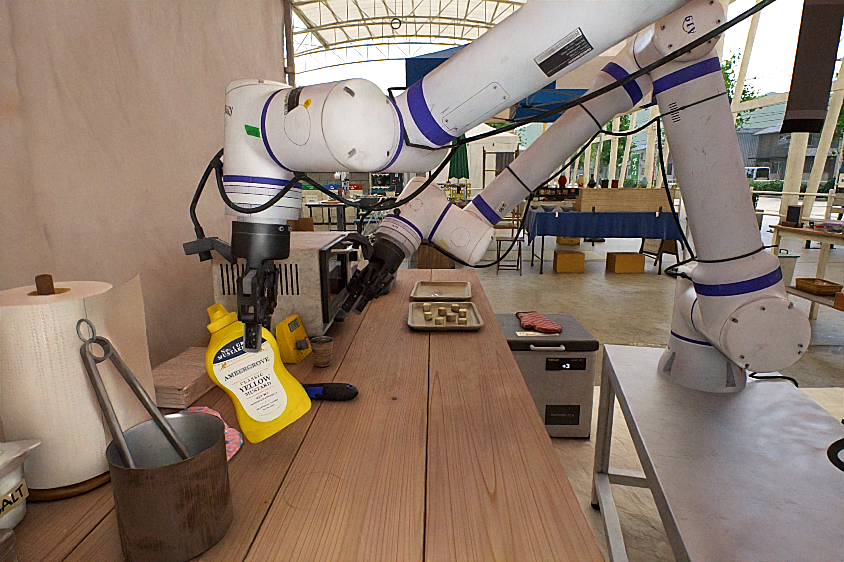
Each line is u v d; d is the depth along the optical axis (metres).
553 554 0.488
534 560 0.480
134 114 1.088
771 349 0.946
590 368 1.928
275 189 0.596
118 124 1.044
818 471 0.844
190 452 0.560
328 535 0.515
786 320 0.930
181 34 1.302
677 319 1.212
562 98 7.601
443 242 1.064
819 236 3.151
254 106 0.568
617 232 5.211
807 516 0.732
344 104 0.490
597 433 1.539
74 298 0.554
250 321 0.601
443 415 0.773
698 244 0.993
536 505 0.560
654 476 0.848
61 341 0.548
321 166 0.546
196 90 1.390
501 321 2.161
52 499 0.568
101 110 0.991
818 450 0.909
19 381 0.541
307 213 11.097
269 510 0.554
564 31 0.478
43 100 0.821
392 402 0.819
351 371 0.950
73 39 0.901
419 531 0.520
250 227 0.605
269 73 1.906
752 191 9.390
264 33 1.895
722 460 0.877
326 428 0.734
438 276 1.856
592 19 0.464
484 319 1.293
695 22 0.860
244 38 1.704
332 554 0.489
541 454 0.663
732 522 0.720
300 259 1.054
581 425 1.982
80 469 0.581
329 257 1.091
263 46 1.884
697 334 1.161
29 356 0.536
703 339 1.157
